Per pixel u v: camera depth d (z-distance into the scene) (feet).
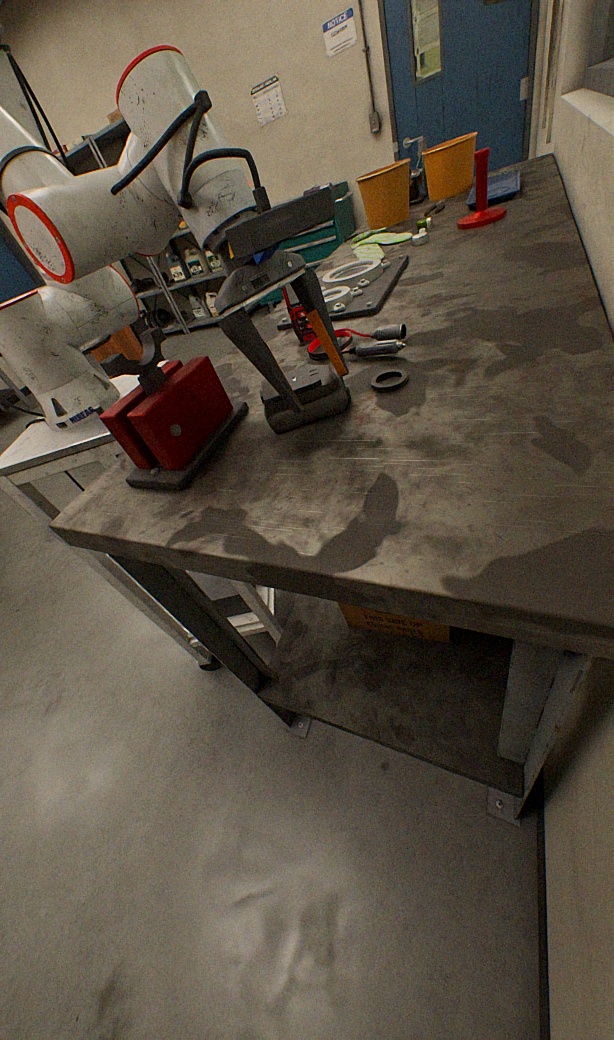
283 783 3.172
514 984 2.141
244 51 9.954
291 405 1.494
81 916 2.933
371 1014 2.211
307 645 3.065
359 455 1.328
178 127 1.113
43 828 3.475
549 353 1.436
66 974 2.721
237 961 2.520
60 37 11.219
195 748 3.587
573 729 1.720
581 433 1.091
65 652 4.946
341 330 2.116
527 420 1.200
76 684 4.527
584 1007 1.310
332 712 2.645
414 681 2.633
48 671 4.800
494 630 0.881
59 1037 2.511
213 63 10.354
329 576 0.997
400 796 2.885
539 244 2.333
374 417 1.476
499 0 5.580
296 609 3.344
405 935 2.387
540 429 1.153
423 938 2.357
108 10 10.384
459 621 0.911
